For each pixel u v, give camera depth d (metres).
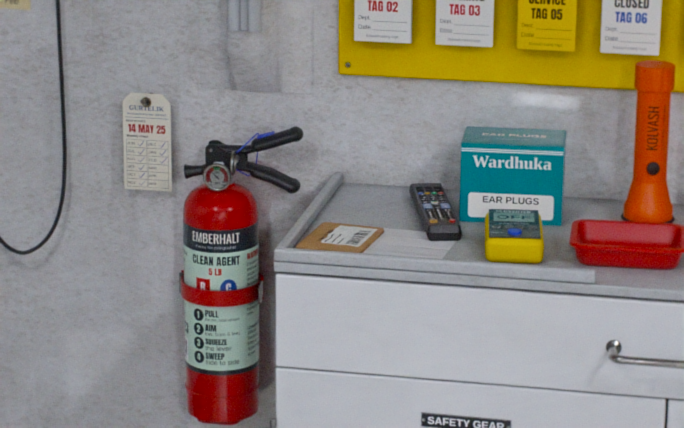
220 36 2.749
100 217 2.864
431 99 2.715
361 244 2.491
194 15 2.752
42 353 2.942
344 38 2.705
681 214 2.635
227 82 2.765
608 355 2.349
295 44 2.730
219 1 2.735
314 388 2.473
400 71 2.701
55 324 2.925
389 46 2.695
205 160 2.721
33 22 2.803
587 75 2.650
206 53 2.761
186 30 2.760
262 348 2.868
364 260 2.414
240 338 2.759
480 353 2.416
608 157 2.687
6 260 2.913
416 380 2.443
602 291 2.363
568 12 2.606
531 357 2.404
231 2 2.659
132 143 2.798
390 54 2.698
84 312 2.910
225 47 2.748
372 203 2.676
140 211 2.848
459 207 2.598
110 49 2.791
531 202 2.579
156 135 2.787
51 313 2.921
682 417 2.385
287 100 2.758
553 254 2.472
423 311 2.416
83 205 2.864
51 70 2.817
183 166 2.816
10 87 2.837
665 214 2.553
